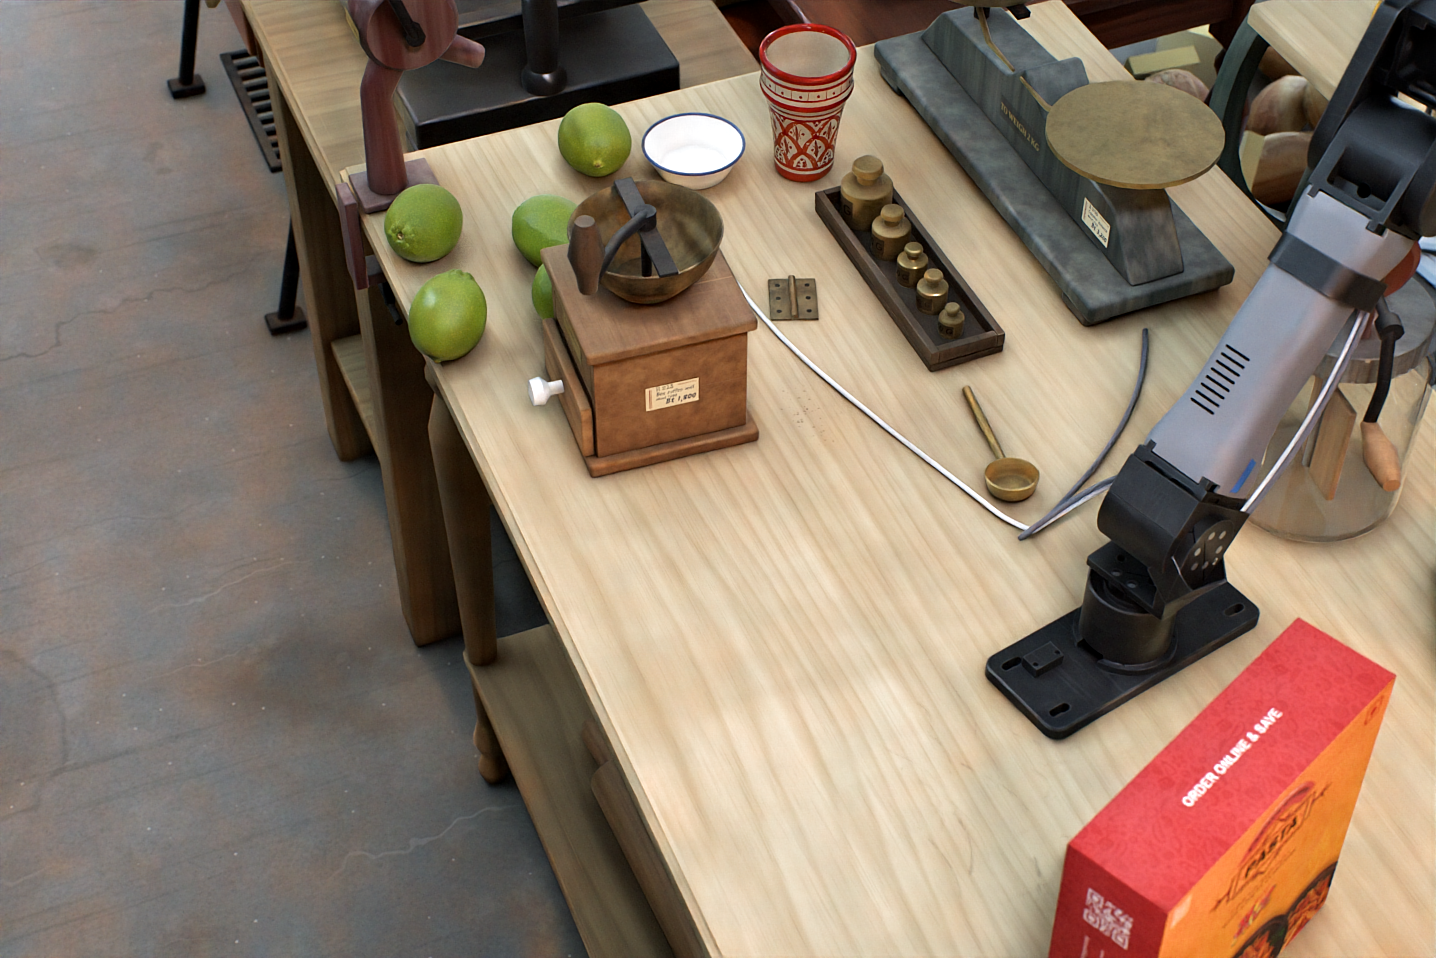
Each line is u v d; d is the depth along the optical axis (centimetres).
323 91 223.0
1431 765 144.8
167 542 269.3
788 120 184.3
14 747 247.1
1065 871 115.7
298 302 301.6
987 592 155.4
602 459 163.3
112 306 300.8
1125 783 143.6
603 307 159.2
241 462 279.3
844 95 183.2
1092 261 177.0
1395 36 137.6
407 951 228.0
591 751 217.4
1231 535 143.7
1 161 323.8
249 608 261.6
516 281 179.9
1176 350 173.8
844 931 135.5
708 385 161.9
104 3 353.4
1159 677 149.0
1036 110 181.7
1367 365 147.8
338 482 276.7
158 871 235.2
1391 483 143.9
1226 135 210.4
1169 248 175.4
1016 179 184.7
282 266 307.1
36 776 244.2
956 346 171.2
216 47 345.0
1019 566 157.2
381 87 179.9
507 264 181.5
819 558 157.8
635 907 207.9
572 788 217.8
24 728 249.0
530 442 166.3
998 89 187.3
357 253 189.5
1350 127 136.6
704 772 144.1
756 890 137.6
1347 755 123.0
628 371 158.4
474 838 237.9
